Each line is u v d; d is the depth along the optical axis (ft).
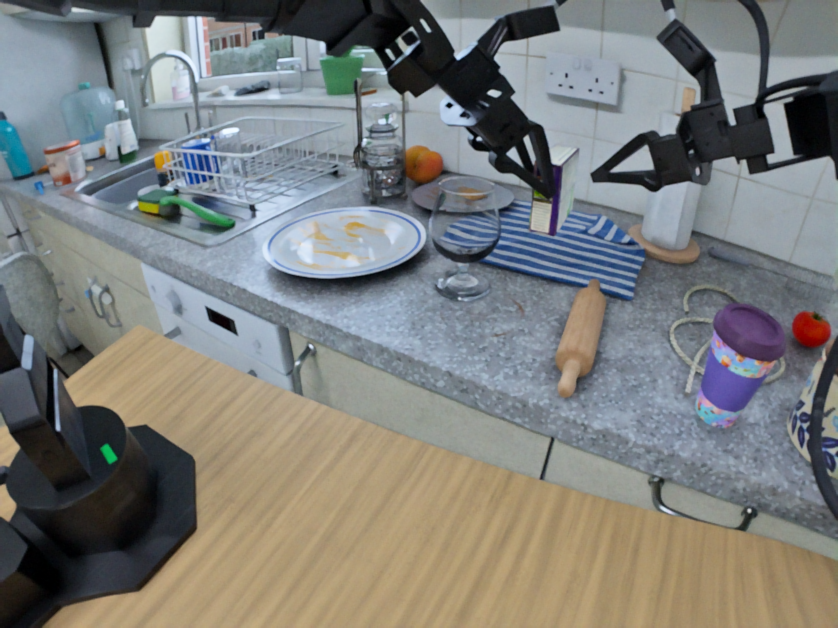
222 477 1.400
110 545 1.071
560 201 1.428
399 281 2.229
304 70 4.509
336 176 3.621
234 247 2.575
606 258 2.404
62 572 1.016
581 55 2.623
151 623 0.956
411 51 1.121
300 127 4.162
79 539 1.022
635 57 2.442
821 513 1.114
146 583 1.047
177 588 1.052
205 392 1.730
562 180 1.393
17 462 1.046
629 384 1.621
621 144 2.791
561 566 1.148
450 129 3.408
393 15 1.061
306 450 1.513
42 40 4.691
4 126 4.400
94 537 1.035
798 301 2.087
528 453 1.882
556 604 1.051
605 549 1.178
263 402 1.695
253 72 5.017
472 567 1.164
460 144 3.430
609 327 1.914
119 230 2.915
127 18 4.753
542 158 1.265
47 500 0.955
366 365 2.166
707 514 1.517
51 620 0.943
